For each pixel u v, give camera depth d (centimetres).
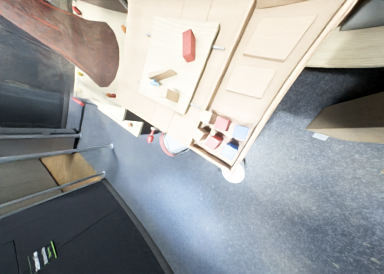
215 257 120.2
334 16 27.0
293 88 84.9
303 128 83.3
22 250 132.7
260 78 34.1
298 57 31.7
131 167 183.4
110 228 159.0
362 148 74.2
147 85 55.3
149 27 56.4
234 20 38.6
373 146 72.9
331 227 81.7
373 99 54.0
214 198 117.4
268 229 96.8
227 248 113.8
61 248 136.8
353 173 76.0
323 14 30.2
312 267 87.8
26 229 143.8
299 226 88.1
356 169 75.5
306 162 83.6
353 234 78.7
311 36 30.8
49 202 166.7
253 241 102.7
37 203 163.5
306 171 83.9
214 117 39.1
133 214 181.6
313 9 30.9
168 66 48.7
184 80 45.2
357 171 75.4
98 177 233.4
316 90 80.2
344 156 76.7
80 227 152.4
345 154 76.5
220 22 40.7
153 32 51.5
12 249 132.6
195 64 42.5
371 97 55.4
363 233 77.3
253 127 36.8
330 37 63.0
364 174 74.7
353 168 75.9
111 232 156.0
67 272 126.7
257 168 97.4
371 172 73.8
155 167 157.3
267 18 33.3
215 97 42.4
